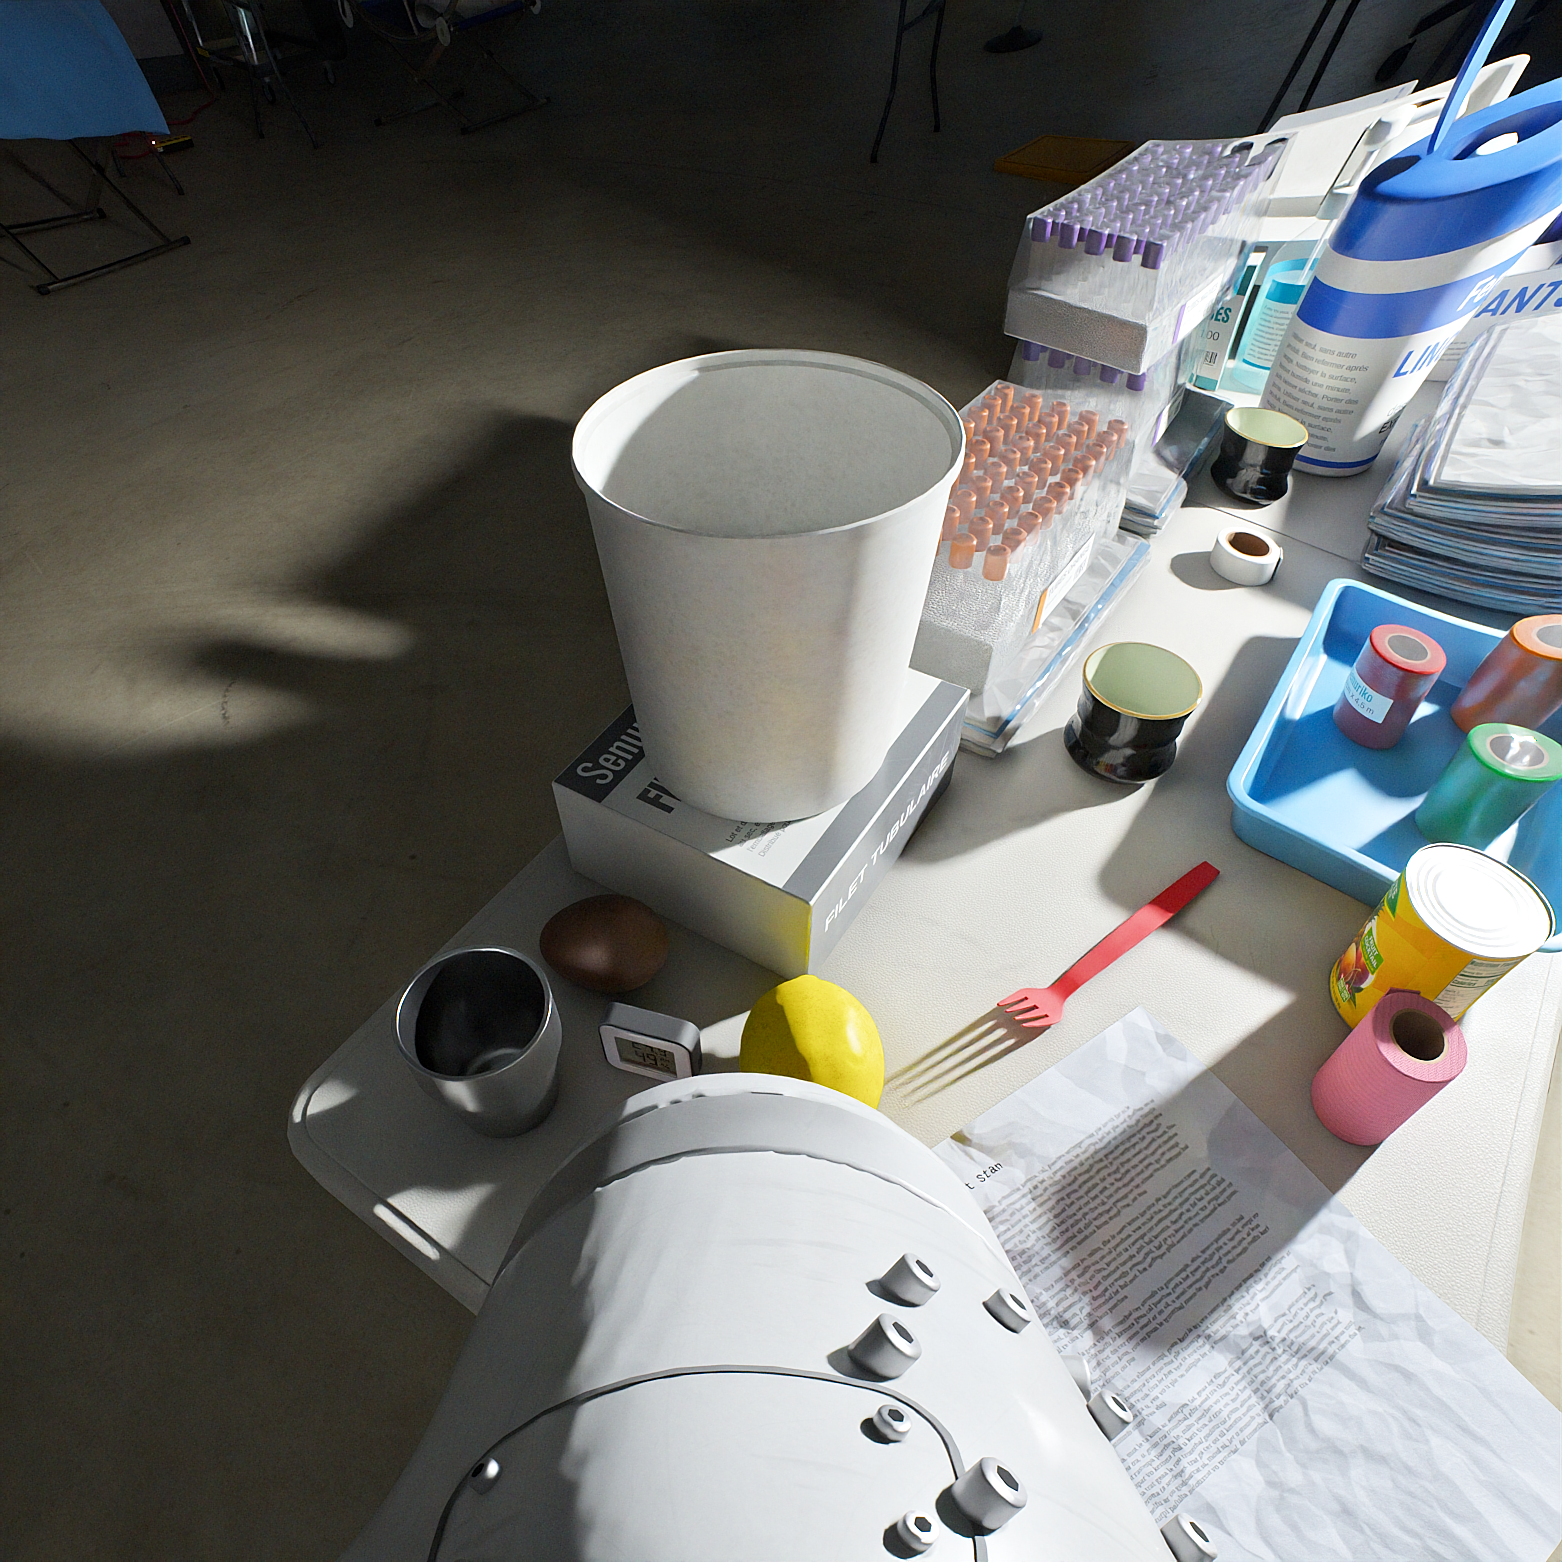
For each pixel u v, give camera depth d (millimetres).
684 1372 71
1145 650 658
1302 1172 498
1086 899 616
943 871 637
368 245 3722
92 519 2494
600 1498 61
